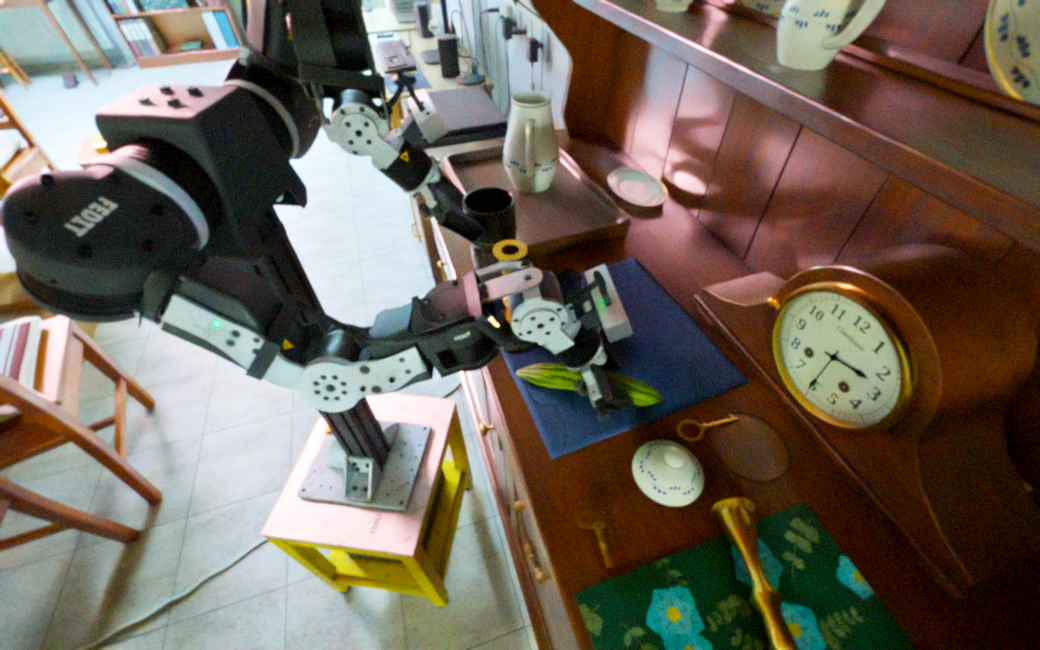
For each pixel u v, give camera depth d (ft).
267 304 1.390
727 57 1.503
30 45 13.642
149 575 4.185
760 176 2.297
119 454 4.353
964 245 1.526
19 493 3.494
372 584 3.704
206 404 5.493
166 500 4.674
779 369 1.817
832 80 1.340
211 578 4.159
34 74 14.249
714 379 1.999
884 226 1.765
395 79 6.160
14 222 1.046
